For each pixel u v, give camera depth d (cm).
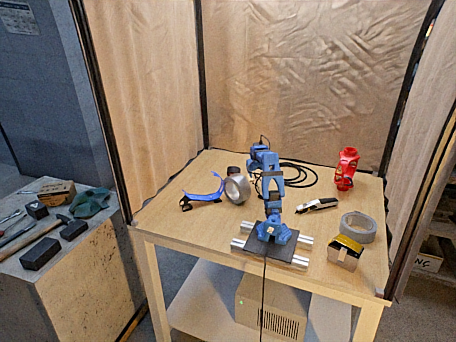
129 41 96.3
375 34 111.2
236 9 124.8
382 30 110.0
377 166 134.1
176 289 188.7
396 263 73.9
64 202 136.4
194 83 141.8
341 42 115.9
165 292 187.1
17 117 277.0
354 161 123.8
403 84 112.3
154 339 162.1
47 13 210.8
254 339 136.3
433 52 92.6
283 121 140.1
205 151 159.2
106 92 91.4
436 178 61.3
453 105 55.8
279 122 140.8
